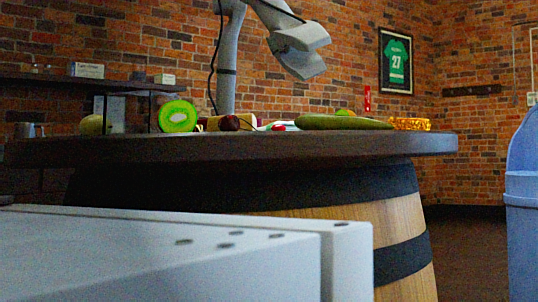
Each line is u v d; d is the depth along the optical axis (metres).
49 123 3.579
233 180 0.730
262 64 5.136
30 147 0.690
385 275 0.806
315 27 1.178
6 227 0.393
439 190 7.436
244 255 0.284
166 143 0.649
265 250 0.296
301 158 0.690
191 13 4.547
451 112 7.462
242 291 0.281
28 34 3.520
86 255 0.275
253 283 0.287
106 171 0.755
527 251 1.592
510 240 1.680
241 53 4.943
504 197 1.720
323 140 0.706
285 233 0.336
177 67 4.398
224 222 0.396
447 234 5.765
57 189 3.063
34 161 0.683
